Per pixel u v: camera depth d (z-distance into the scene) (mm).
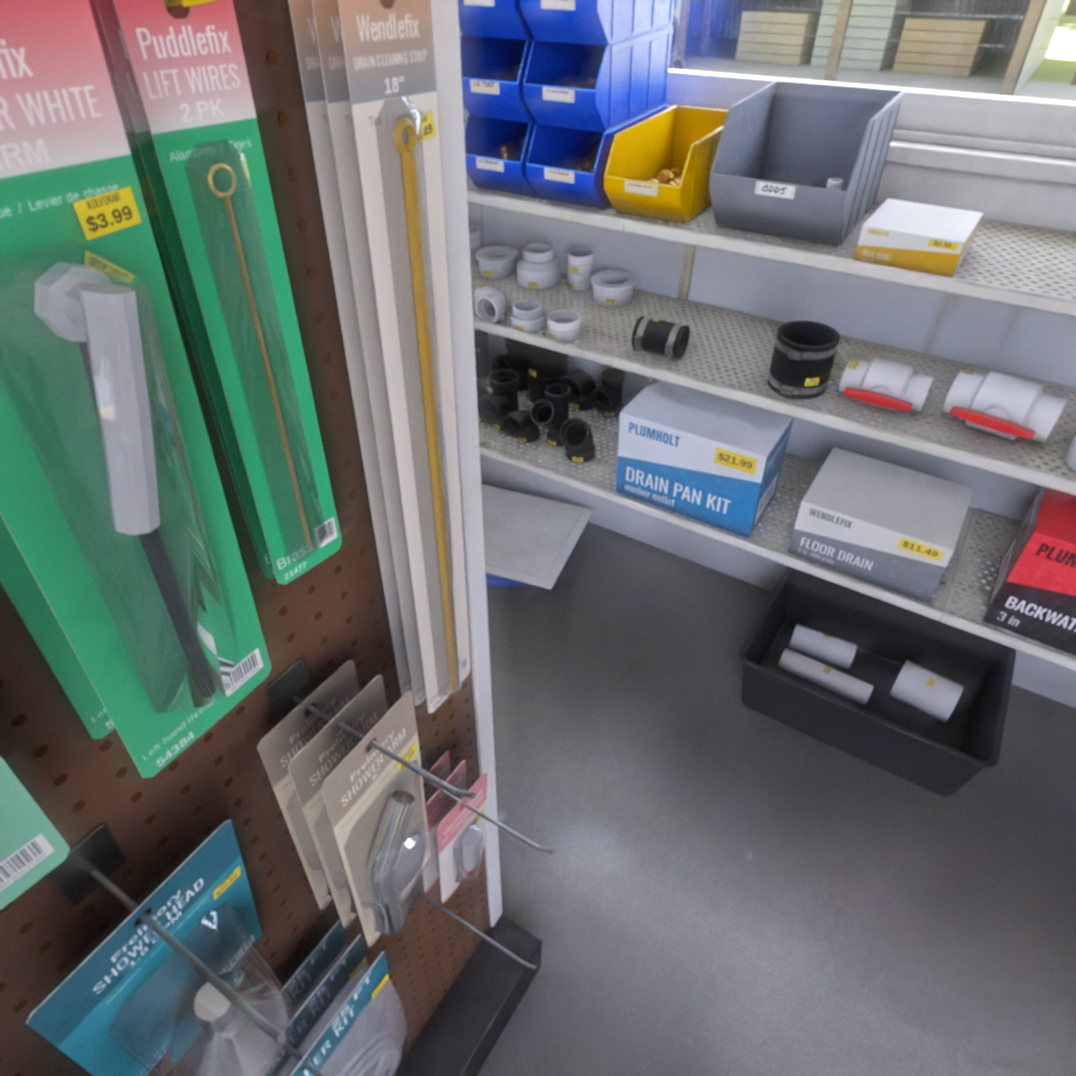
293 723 505
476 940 1104
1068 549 1115
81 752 388
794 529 1372
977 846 1361
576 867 1321
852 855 1345
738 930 1238
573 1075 1074
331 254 404
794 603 1788
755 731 1560
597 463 1647
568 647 1745
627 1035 1115
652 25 1225
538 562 1886
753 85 1353
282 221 380
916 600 1311
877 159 1163
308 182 385
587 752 1513
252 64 337
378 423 465
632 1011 1140
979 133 1212
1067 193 1153
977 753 1411
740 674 1684
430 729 728
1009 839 1373
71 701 363
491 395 1666
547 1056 1092
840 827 1388
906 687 1571
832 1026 1127
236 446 388
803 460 1636
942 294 1335
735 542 1437
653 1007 1145
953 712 1600
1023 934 1238
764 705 1566
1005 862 1338
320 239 404
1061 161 1138
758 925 1245
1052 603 1179
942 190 1240
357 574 539
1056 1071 1085
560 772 1475
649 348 1399
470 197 1386
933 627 1625
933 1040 1114
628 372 1793
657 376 1364
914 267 1060
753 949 1214
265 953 612
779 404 1260
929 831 1384
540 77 1238
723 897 1281
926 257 1043
